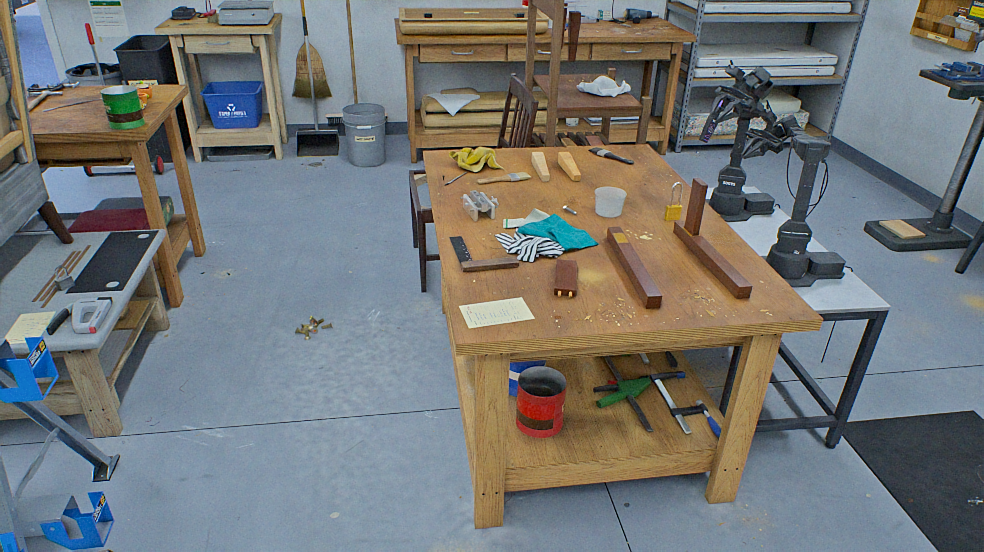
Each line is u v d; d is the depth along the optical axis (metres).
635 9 5.006
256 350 2.893
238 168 4.652
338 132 5.260
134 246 2.719
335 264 3.543
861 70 4.871
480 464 1.984
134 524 2.113
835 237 3.946
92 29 4.654
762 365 1.948
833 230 4.025
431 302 3.249
